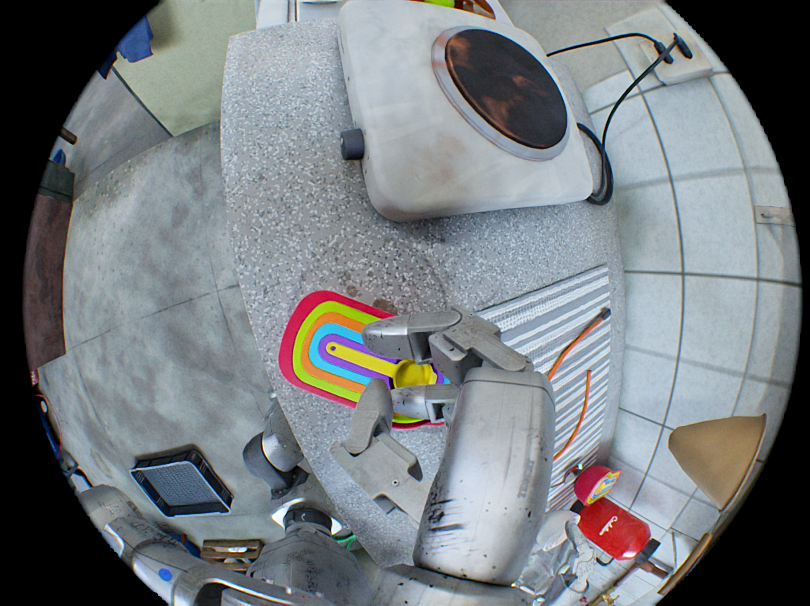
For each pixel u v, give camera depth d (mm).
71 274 535
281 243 204
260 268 200
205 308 891
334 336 172
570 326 327
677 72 122
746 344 156
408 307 248
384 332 141
